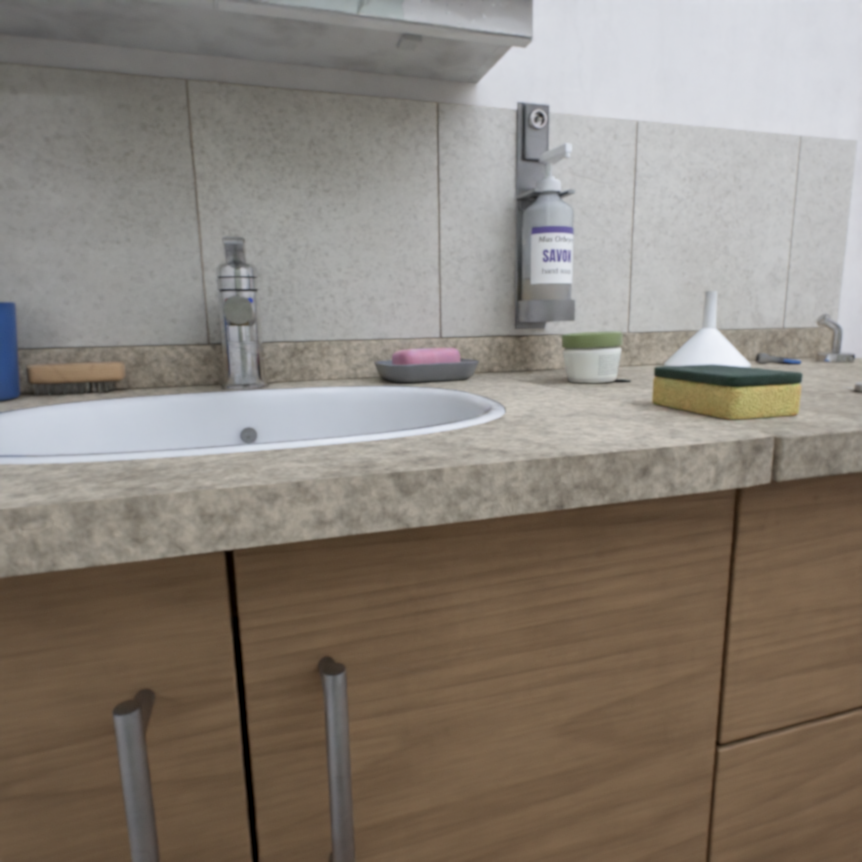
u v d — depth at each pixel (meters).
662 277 0.890
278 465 0.311
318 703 0.335
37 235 0.650
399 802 0.362
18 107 0.625
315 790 0.344
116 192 0.664
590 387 0.632
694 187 0.879
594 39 0.807
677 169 0.866
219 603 0.308
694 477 0.347
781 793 0.464
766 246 0.935
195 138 0.678
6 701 0.286
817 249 0.966
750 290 0.941
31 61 0.631
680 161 0.865
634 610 0.390
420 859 0.374
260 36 0.633
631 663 0.397
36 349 0.668
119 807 0.312
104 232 0.668
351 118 0.723
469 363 0.712
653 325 0.900
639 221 0.862
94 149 0.651
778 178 0.920
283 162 0.709
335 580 0.325
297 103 0.703
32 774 0.296
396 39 0.646
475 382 0.704
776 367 0.828
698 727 0.425
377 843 0.362
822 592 0.438
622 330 0.885
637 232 0.864
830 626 0.447
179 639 0.305
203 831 0.328
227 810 0.330
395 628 0.341
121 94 0.650
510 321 0.830
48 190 0.645
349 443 0.364
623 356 0.890
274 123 0.699
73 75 0.634
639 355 0.898
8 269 0.647
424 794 0.366
